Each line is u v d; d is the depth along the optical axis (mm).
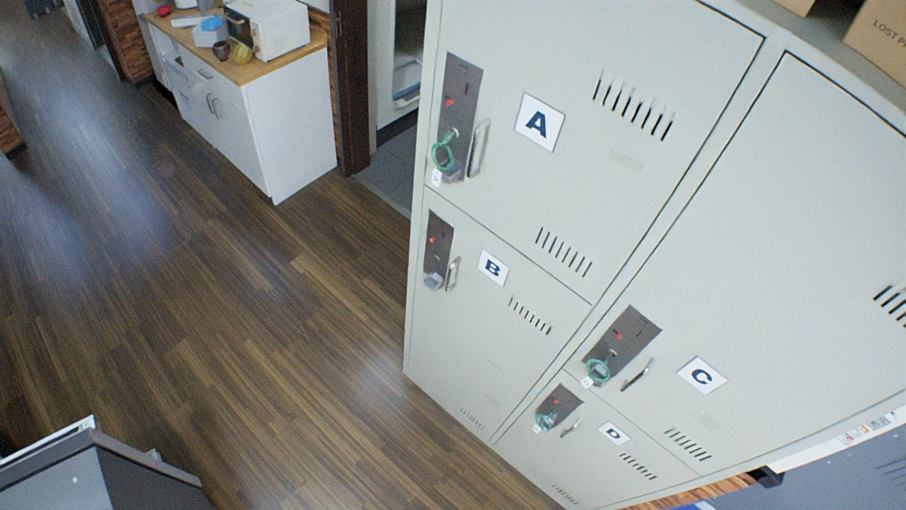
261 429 1761
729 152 492
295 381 1905
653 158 578
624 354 866
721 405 747
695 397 788
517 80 657
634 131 574
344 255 2324
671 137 539
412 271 1298
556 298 918
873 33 364
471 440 1834
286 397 1858
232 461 1663
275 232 2368
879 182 365
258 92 1899
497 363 1284
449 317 1316
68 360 1786
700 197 559
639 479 1126
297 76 2022
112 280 2077
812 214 450
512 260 945
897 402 461
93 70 3256
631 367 877
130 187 2466
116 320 1951
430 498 1676
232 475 1630
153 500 1037
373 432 1814
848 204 407
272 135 2137
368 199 2566
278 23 1758
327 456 1732
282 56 1912
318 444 1757
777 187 468
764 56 393
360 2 1839
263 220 2408
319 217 2456
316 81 2140
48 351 1791
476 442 1831
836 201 418
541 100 650
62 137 2706
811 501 862
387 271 2293
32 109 2901
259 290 2151
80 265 2103
